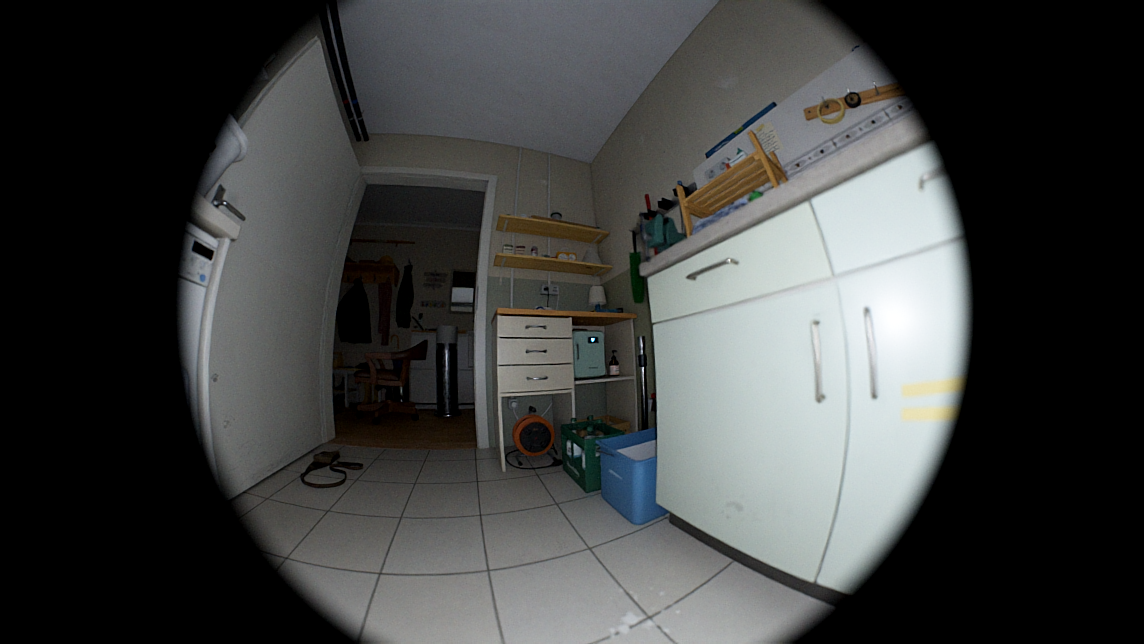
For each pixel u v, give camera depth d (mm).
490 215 1777
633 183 1622
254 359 543
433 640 193
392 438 1408
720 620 230
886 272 201
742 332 461
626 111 1652
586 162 2278
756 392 416
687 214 855
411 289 2830
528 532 635
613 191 1879
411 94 1257
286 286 775
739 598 270
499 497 858
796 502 281
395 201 2504
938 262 123
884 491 148
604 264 1993
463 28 879
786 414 348
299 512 402
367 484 750
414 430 1678
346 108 1084
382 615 208
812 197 313
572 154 2161
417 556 435
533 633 256
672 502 575
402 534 512
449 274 3155
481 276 1671
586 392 1824
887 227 192
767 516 324
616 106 1607
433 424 1925
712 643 182
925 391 133
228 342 402
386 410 1868
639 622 275
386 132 1528
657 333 720
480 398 1516
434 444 1418
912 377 156
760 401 404
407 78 1117
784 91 578
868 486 176
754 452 394
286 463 623
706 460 503
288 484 510
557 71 1293
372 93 1127
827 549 191
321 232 1046
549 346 1330
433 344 2710
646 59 1176
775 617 183
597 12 865
